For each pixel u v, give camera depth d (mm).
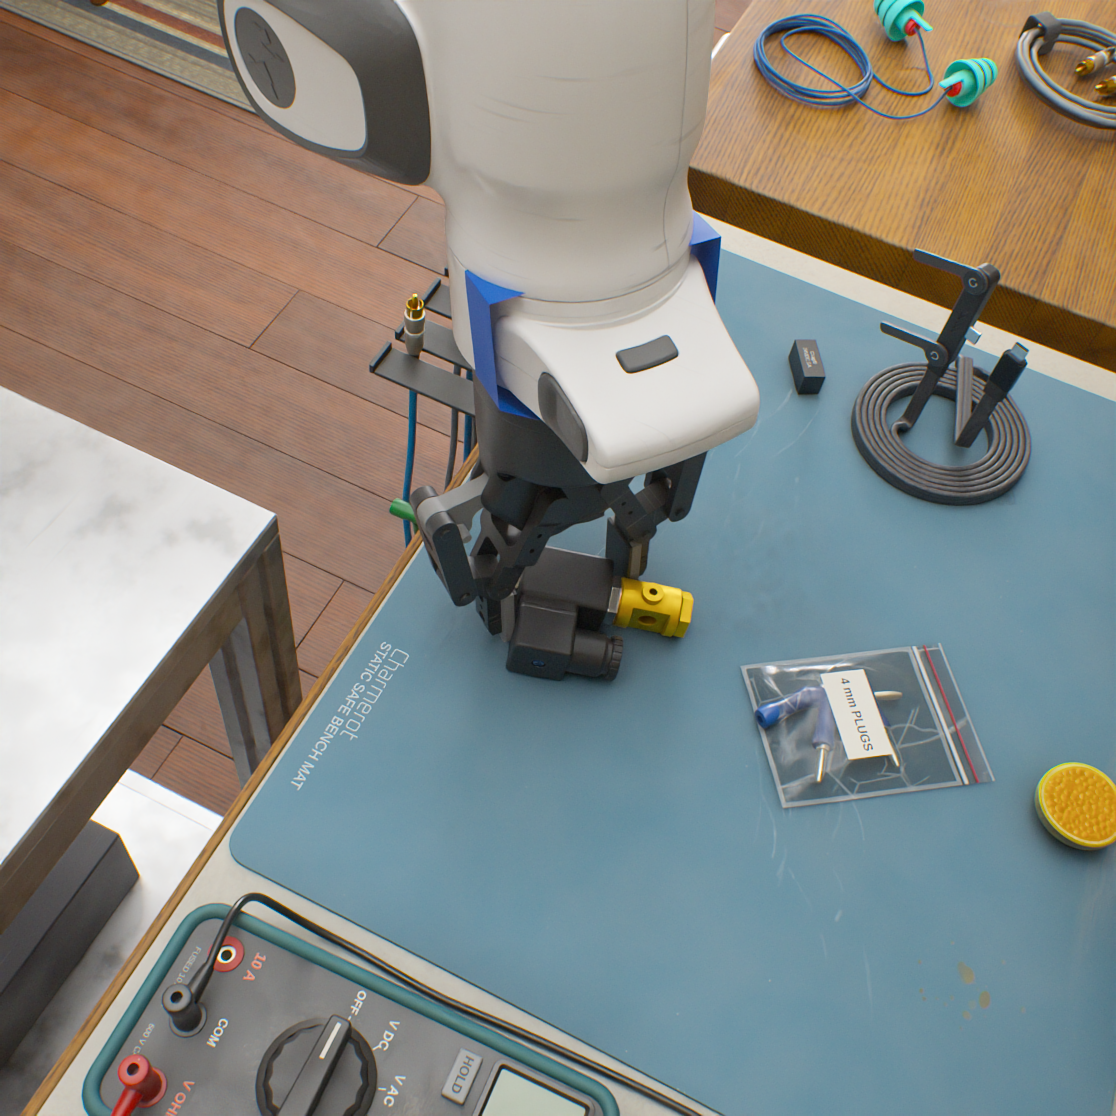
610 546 619
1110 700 629
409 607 619
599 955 535
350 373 1668
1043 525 686
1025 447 705
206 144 1883
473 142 388
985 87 873
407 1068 470
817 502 680
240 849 544
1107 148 876
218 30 2023
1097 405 739
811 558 659
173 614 649
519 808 567
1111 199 846
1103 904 570
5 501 676
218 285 1731
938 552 669
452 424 851
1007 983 546
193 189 1829
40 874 615
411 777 570
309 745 574
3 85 1907
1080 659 641
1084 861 581
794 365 725
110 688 623
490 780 573
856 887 563
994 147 865
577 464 492
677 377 427
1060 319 793
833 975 540
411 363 711
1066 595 662
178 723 1373
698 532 661
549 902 545
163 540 673
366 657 601
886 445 695
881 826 580
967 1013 537
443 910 539
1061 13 959
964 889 567
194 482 695
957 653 636
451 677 600
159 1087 454
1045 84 883
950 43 926
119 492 687
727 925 547
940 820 584
